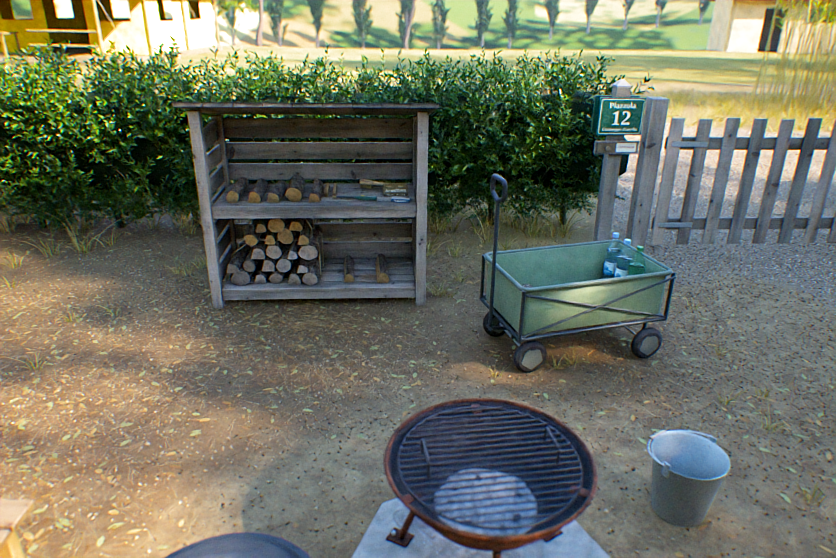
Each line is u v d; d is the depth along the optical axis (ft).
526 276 11.529
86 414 9.319
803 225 15.663
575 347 11.377
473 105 15.514
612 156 13.839
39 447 8.623
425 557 6.969
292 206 11.907
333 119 12.912
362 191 12.912
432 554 7.008
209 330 11.763
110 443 8.724
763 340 11.715
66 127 15.327
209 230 11.958
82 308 12.549
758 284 14.088
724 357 11.116
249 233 12.320
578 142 16.573
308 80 15.721
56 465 8.294
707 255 15.753
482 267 11.211
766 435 9.067
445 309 12.726
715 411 9.604
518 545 5.517
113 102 15.370
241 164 13.161
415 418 6.828
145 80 15.087
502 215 17.673
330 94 15.872
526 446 6.921
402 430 6.648
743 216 15.394
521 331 9.990
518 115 16.052
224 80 15.074
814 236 15.730
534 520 6.222
